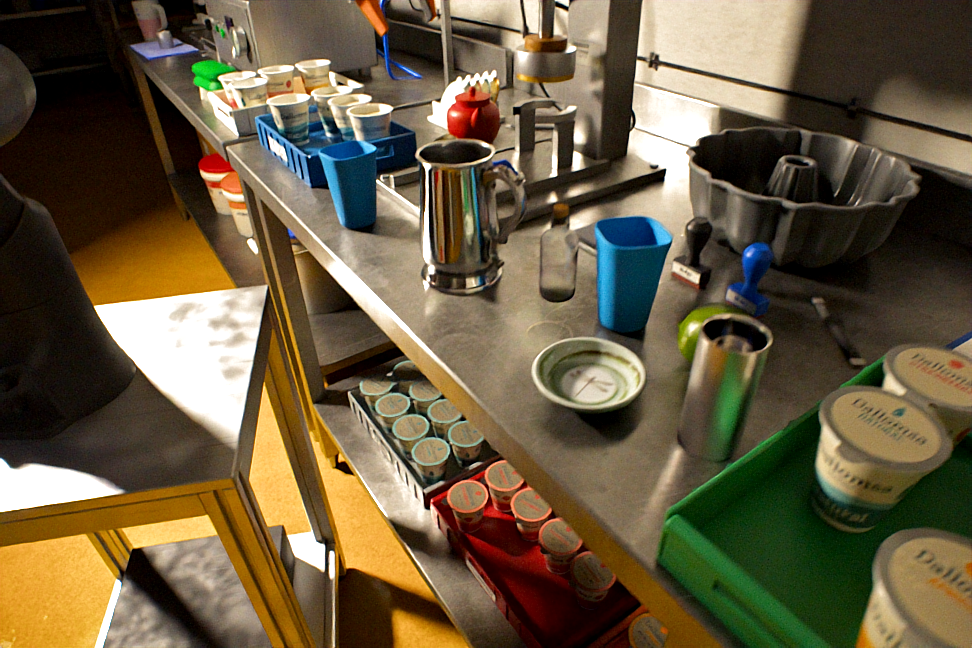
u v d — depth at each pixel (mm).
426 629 1212
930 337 581
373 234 784
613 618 964
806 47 882
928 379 402
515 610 987
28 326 614
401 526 1133
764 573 374
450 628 1214
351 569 1327
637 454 466
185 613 980
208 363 756
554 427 492
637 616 892
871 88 827
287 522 1431
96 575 1314
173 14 3968
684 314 621
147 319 840
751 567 378
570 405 479
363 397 1402
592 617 974
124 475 605
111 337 717
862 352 564
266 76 1225
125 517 607
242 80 1175
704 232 628
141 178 3333
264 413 1744
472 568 1025
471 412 539
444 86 1420
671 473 450
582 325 608
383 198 879
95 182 3306
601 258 561
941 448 350
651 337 590
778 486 431
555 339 590
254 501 670
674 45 1074
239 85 1173
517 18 1403
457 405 562
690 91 1081
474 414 535
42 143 3944
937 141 782
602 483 444
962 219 729
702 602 363
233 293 893
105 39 4813
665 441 477
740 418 435
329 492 1505
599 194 862
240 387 717
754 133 809
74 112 4574
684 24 1041
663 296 650
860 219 621
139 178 3334
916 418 371
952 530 395
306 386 1395
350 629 1213
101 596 1272
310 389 1394
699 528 401
